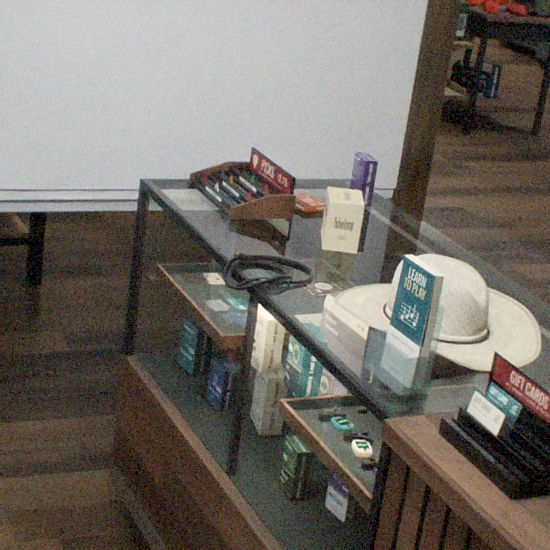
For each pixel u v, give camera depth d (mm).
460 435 2056
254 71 3318
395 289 2519
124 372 3398
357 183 3235
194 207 3412
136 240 3281
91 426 3994
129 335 3371
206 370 3344
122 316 4822
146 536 3276
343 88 3440
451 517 1993
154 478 3215
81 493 3622
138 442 3314
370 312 2551
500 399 2074
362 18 3385
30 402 4090
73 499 3587
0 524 3425
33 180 3189
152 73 3209
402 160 5683
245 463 2931
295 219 5601
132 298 3334
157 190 3170
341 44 3389
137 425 3317
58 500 3572
